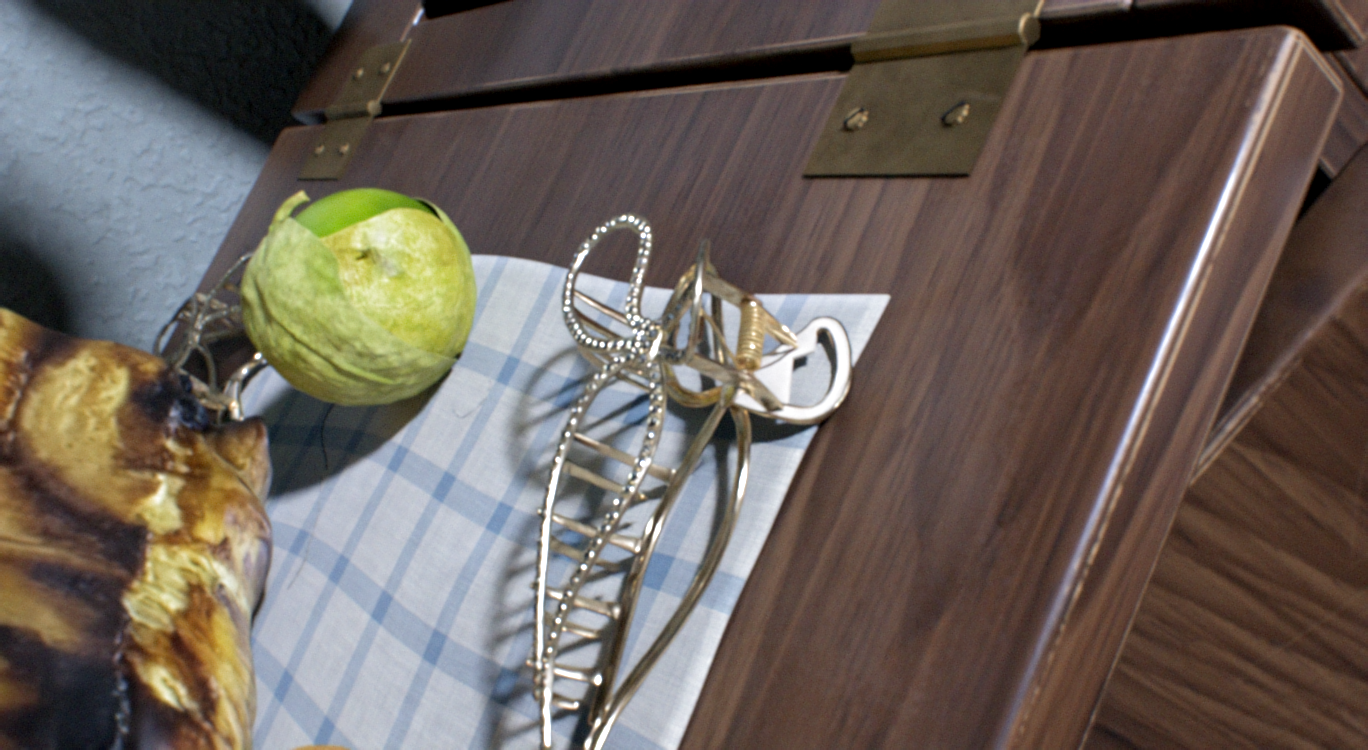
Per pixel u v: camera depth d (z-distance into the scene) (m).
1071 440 0.187
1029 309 0.204
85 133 0.570
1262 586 0.218
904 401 0.215
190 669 0.285
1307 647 0.230
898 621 0.195
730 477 0.237
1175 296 0.186
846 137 0.258
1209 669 0.223
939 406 0.209
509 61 0.405
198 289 0.542
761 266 0.261
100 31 0.569
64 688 0.269
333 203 0.318
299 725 0.313
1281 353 0.197
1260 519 0.210
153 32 0.581
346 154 0.478
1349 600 0.228
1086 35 0.231
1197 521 0.204
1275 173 0.193
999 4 0.241
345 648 0.313
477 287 0.349
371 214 0.313
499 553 0.282
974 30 0.240
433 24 0.474
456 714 0.267
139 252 0.588
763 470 0.231
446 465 0.318
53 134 0.564
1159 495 0.186
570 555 0.232
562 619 0.212
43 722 0.262
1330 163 0.239
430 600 0.294
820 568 0.212
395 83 0.475
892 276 0.231
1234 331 0.191
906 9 0.262
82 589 0.283
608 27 0.364
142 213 0.587
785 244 0.259
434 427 0.331
